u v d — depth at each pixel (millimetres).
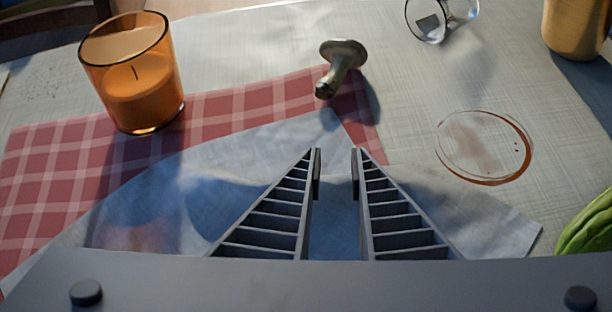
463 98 365
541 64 388
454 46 411
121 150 355
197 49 436
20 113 402
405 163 320
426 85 377
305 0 480
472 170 317
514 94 364
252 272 82
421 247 121
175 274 81
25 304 70
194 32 457
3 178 346
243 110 372
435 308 72
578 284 74
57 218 315
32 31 735
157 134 363
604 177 302
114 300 73
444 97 367
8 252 297
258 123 362
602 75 375
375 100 370
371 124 351
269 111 369
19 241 303
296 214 149
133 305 72
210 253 119
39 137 375
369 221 136
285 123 358
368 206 146
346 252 282
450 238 281
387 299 74
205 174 310
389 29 433
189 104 383
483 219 288
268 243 132
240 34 446
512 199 298
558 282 75
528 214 289
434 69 390
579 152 319
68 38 1919
